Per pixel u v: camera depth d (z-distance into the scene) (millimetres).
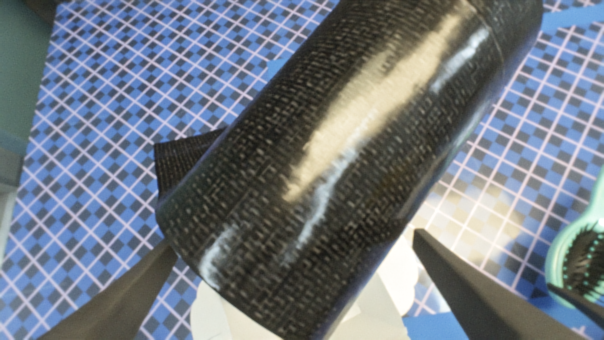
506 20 88
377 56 81
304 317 73
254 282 69
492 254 333
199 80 462
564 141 373
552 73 410
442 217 352
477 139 384
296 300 71
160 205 88
